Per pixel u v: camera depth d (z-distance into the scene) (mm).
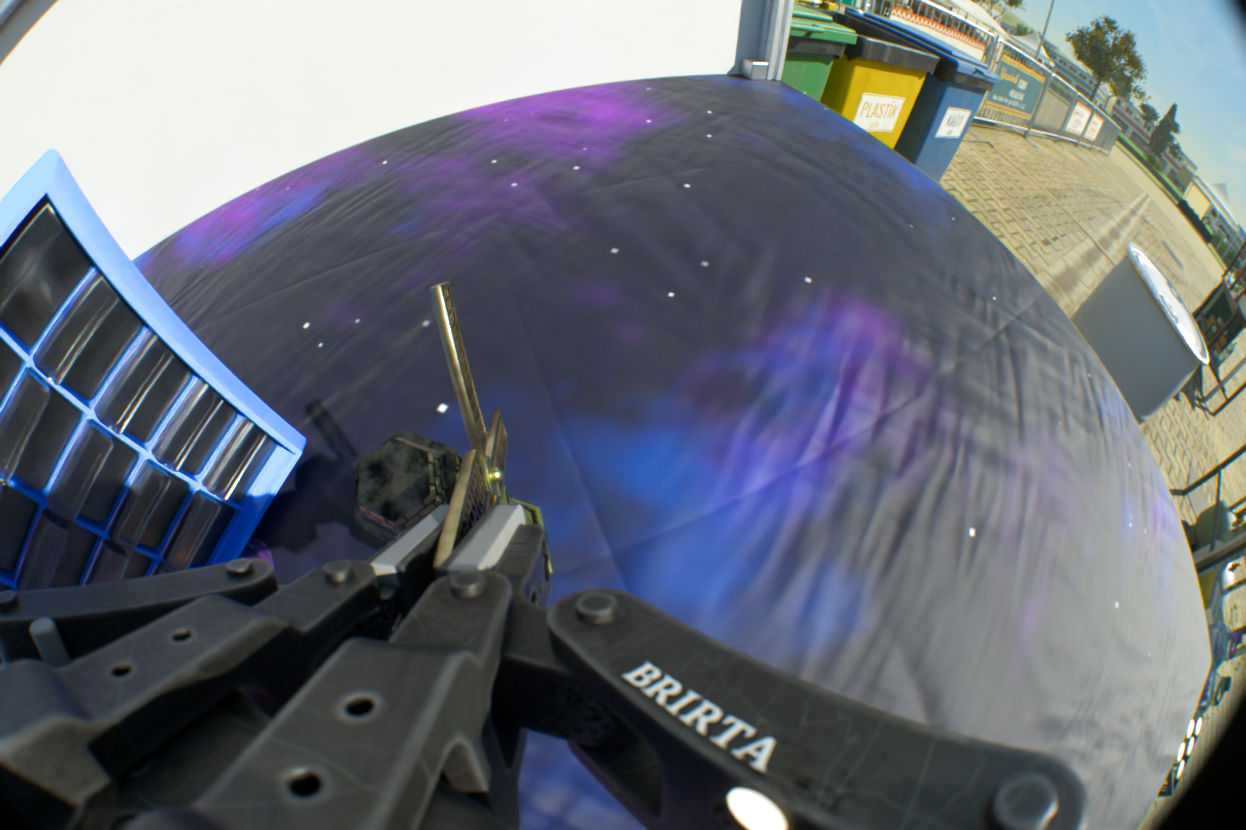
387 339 309
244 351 311
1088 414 218
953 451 226
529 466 245
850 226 374
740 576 200
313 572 52
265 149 482
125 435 124
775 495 225
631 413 263
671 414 262
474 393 132
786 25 564
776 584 195
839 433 245
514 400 273
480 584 51
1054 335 278
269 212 458
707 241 359
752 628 182
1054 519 175
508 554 74
